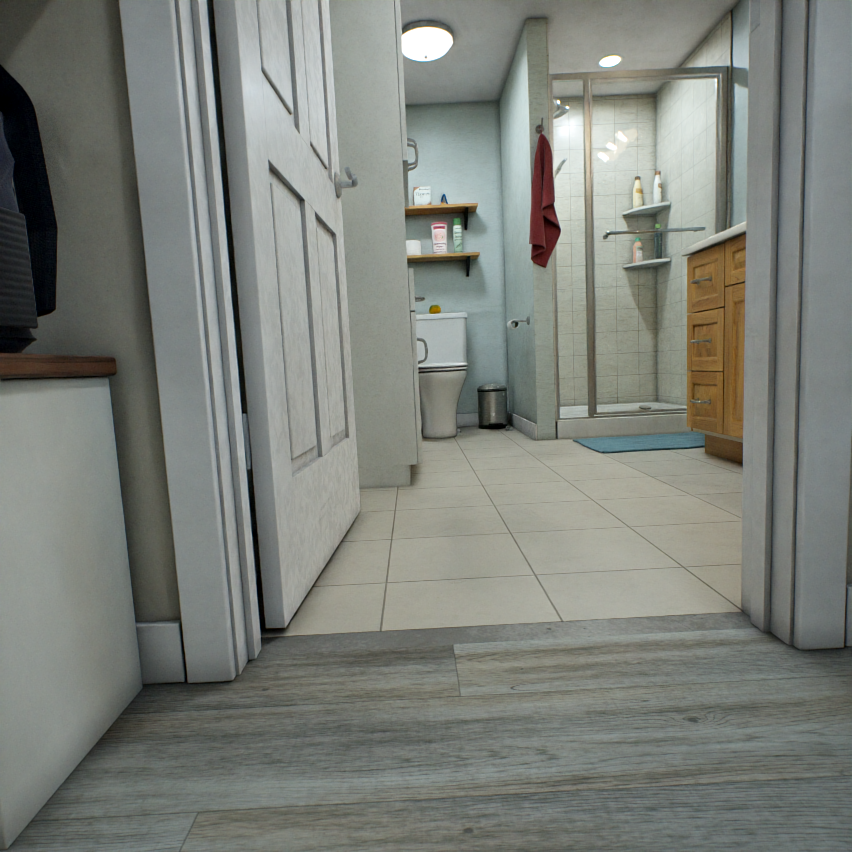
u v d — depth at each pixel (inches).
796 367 32.34
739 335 82.93
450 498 76.07
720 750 25.52
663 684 30.84
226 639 32.99
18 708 22.97
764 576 35.59
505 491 78.56
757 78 34.44
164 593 33.36
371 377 83.41
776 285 33.61
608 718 28.18
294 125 48.43
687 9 116.78
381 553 54.91
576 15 116.93
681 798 22.88
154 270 30.63
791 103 31.57
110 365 30.38
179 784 25.09
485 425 153.31
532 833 21.55
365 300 82.17
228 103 35.07
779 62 32.22
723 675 31.41
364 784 24.53
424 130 154.12
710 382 91.61
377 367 83.26
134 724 29.63
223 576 32.63
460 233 153.09
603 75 119.51
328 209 58.74
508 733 27.42
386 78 78.86
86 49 30.01
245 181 35.55
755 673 31.45
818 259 31.03
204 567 32.49
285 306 42.55
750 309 36.33
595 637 36.39
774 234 33.27
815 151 30.40
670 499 69.80
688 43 129.63
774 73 32.28
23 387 24.23
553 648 35.27
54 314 31.51
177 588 33.34
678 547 52.40
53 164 30.63
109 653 29.76
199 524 32.21
